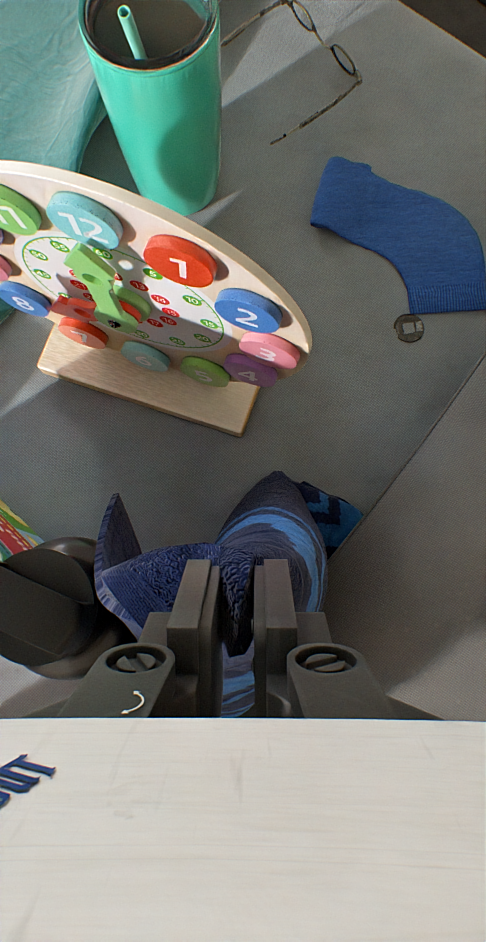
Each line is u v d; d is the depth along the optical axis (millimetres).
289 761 68
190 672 116
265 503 396
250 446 574
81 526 566
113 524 341
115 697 98
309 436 574
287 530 237
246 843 55
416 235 604
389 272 601
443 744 72
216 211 622
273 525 247
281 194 624
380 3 666
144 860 53
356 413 577
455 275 596
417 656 408
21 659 311
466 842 55
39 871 52
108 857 53
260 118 640
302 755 69
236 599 140
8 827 58
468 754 70
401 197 612
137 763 68
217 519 563
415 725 77
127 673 105
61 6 661
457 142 624
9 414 587
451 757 69
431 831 57
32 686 542
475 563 416
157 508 567
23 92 642
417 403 577
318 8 663
